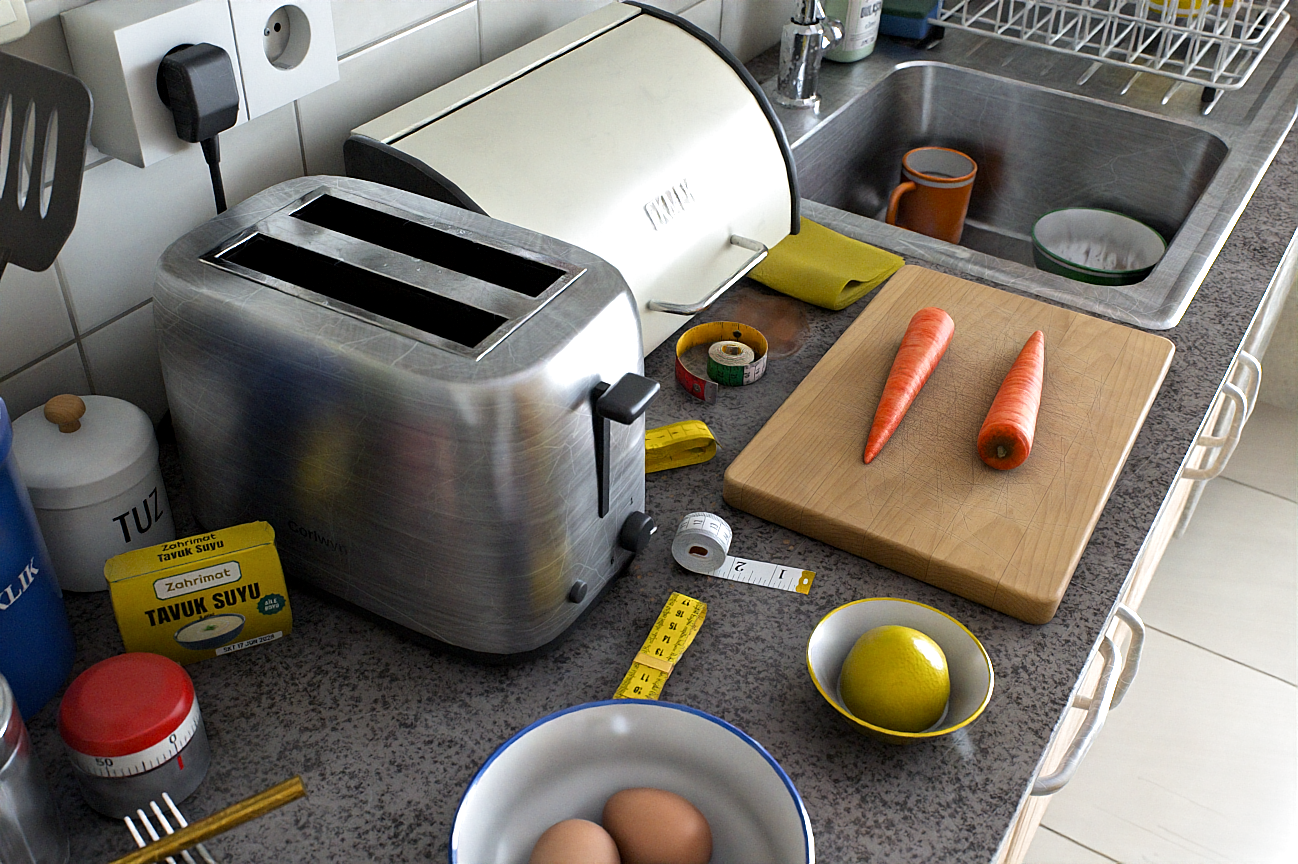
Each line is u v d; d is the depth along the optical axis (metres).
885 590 0.785
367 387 0.637
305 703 0.701
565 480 0.669
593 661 0.732
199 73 0.717
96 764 0.611
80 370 0.803
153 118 0.729
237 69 0.768
